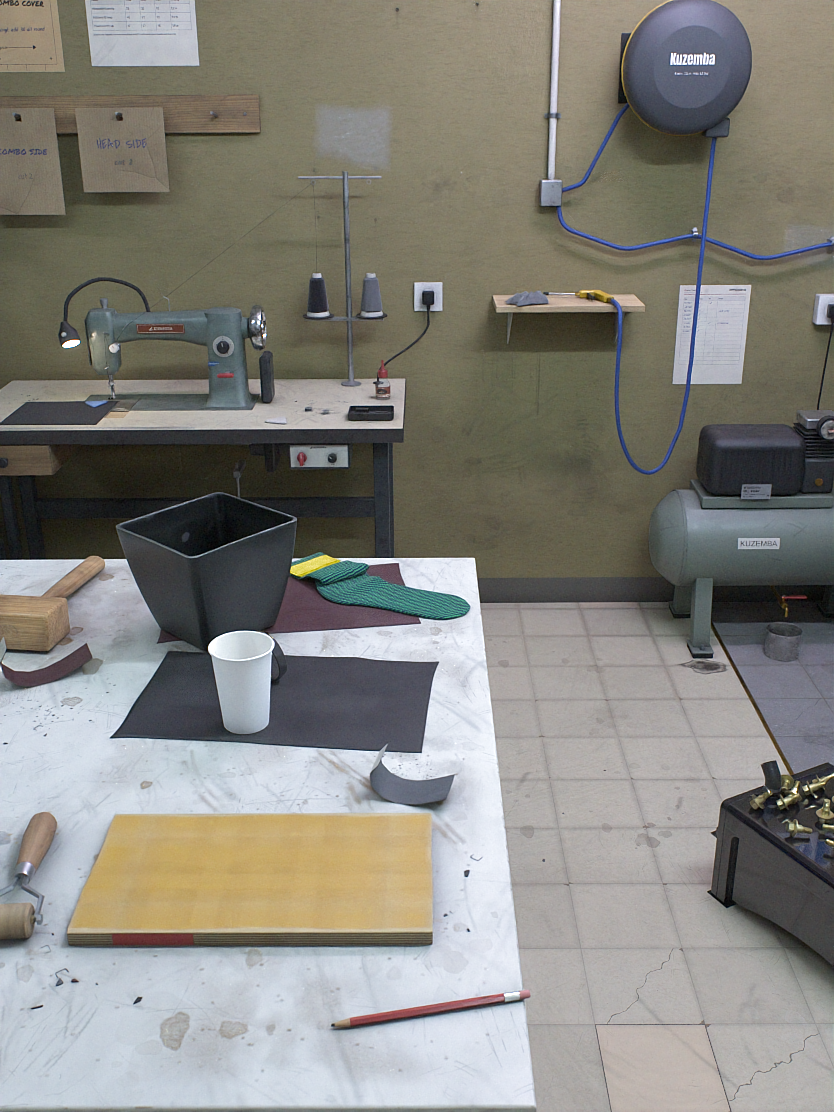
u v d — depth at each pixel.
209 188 3.323
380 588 1.827
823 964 2.241
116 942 1.077
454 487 3.663
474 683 1.547
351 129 3.262
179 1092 0.921
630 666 3.392
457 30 3.165
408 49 3.183
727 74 3.030
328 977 1.039
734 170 3.301
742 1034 2.077
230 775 1.344
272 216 3.352
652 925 2.348
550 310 3.263
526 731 3.055
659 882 2.474
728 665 3.394
